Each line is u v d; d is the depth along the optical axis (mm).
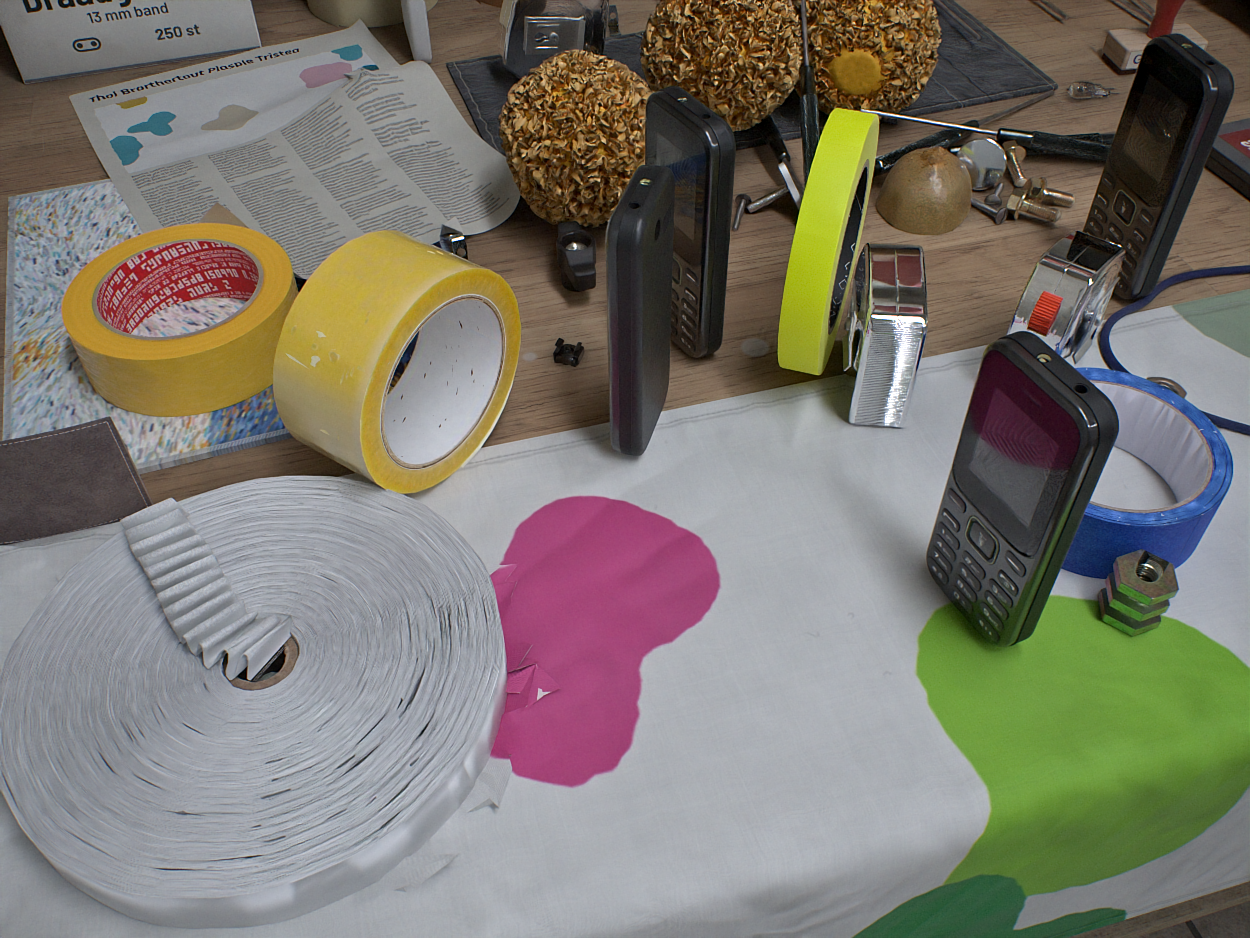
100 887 368
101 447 476
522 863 393
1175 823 462
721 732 430
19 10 749
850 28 671
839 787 414
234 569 453
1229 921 1259
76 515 494
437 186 688
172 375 528
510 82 776
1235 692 440
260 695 413
